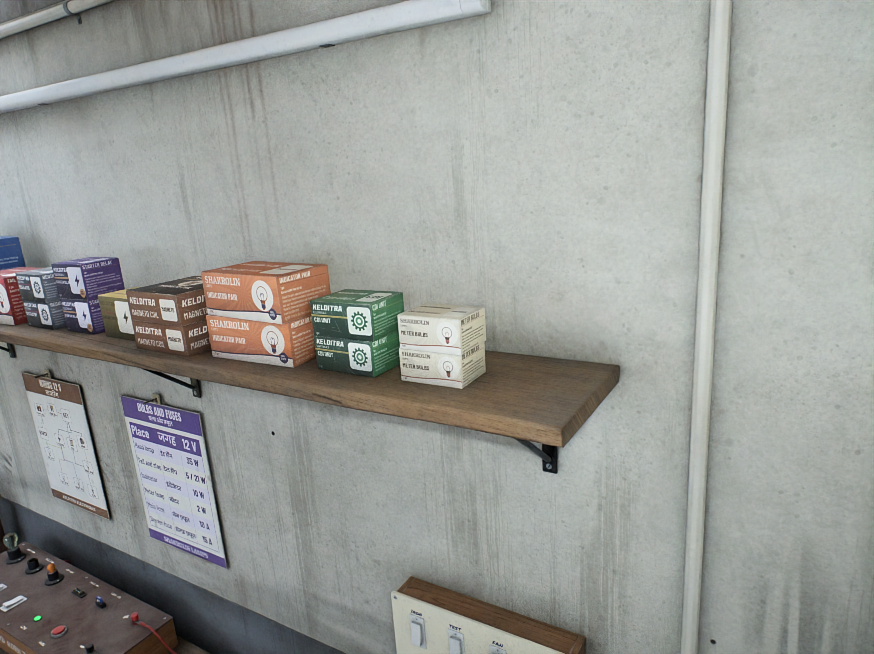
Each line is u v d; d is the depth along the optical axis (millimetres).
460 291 806
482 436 848
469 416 606
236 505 1198
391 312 735
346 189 861
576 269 716
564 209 705
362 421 961
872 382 591
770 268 611
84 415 1408
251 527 1191
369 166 830
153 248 1126
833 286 587
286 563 1162
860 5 525
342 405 692
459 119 744
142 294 875
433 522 938
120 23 1016
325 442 1018
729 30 566
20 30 1143
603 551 795
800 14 547
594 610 826
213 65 899
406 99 775
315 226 908
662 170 640
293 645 1220
